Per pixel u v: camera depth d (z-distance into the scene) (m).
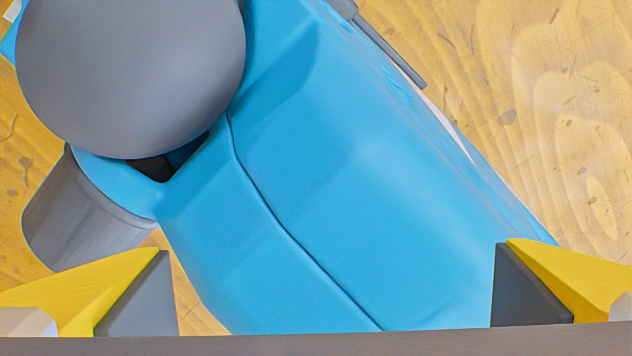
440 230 0.123
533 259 0.088
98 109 0.116
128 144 0.127
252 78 0.141
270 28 0.137
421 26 0.234
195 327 0.309
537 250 0.094
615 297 0.070
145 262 0.089
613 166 0.326
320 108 0.122
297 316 0.130
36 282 0.075
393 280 0.126
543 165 0.309
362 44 0.162
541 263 0.086
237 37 0.121
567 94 0.281
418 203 0.121
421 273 0.125
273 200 0.125
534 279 0.084
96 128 0.121
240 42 0.122
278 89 0.130
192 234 0.133
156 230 0.261
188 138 0.134
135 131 0.124
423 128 0.140
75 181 0.140
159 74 0.115
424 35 0.238
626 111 0.300
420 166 0.122
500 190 0.188
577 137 0.303
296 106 0.124
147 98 0.118
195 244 0.132
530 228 0.180
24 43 0.104
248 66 0.141
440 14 0.233
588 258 0.089
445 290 0.126
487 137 0.285
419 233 0.122
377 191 0.120
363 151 0.118
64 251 0.149
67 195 0.143
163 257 0.093
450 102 0.265
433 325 0.129
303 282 0.128
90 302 0.067
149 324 0.084
